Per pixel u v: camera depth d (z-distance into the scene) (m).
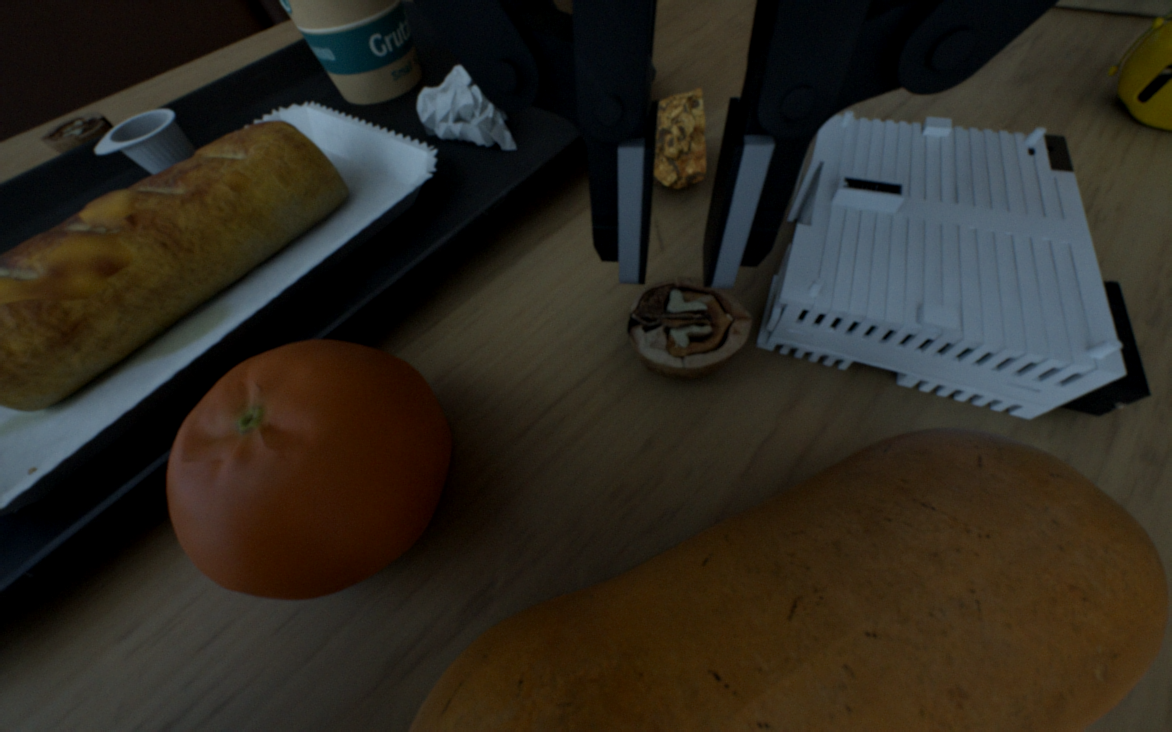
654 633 0.060
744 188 0.080
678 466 0.119
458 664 0.066
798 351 0.131
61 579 0.123
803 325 0.121
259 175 0.167
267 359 0.093
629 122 0.073
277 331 0.162
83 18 0.531
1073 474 0.068
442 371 0.147
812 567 0.063
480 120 0.213
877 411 0.121
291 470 0.078
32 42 0.515
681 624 0.060
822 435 0.119
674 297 0.128
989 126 0.183
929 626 0.056
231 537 0.076
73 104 0.560
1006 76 0.201
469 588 0.109
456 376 0.146
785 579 0.062
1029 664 0.055
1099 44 0.206
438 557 0.114
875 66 0.064
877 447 0.084
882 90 0.067
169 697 0.104
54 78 0.539
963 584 0.059
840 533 0.066
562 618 0.066
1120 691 0.058
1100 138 0.171
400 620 0.107
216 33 0.614
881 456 0.080
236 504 0.076
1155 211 0.147
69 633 0.115
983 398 0.115
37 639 0.115
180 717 0.101
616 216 0.094
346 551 0.083
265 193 0.168
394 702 0.098
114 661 0.110
